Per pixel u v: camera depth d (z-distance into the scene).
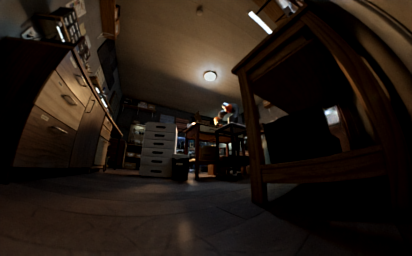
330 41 0.269
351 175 0.198
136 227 0.226
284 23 0.433
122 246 0.141
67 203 0.213
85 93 0.654
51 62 0.291
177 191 0.744
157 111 4.106
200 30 1.727
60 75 0.354
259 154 0.517
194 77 2.917
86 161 0.786
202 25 1.637
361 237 0.083
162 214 0.342
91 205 0.270
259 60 0.608
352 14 0.122
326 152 0.333
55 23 0.326
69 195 0.273
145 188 0.735
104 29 1.132
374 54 0.138
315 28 0.314
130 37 1.653
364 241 0.072
